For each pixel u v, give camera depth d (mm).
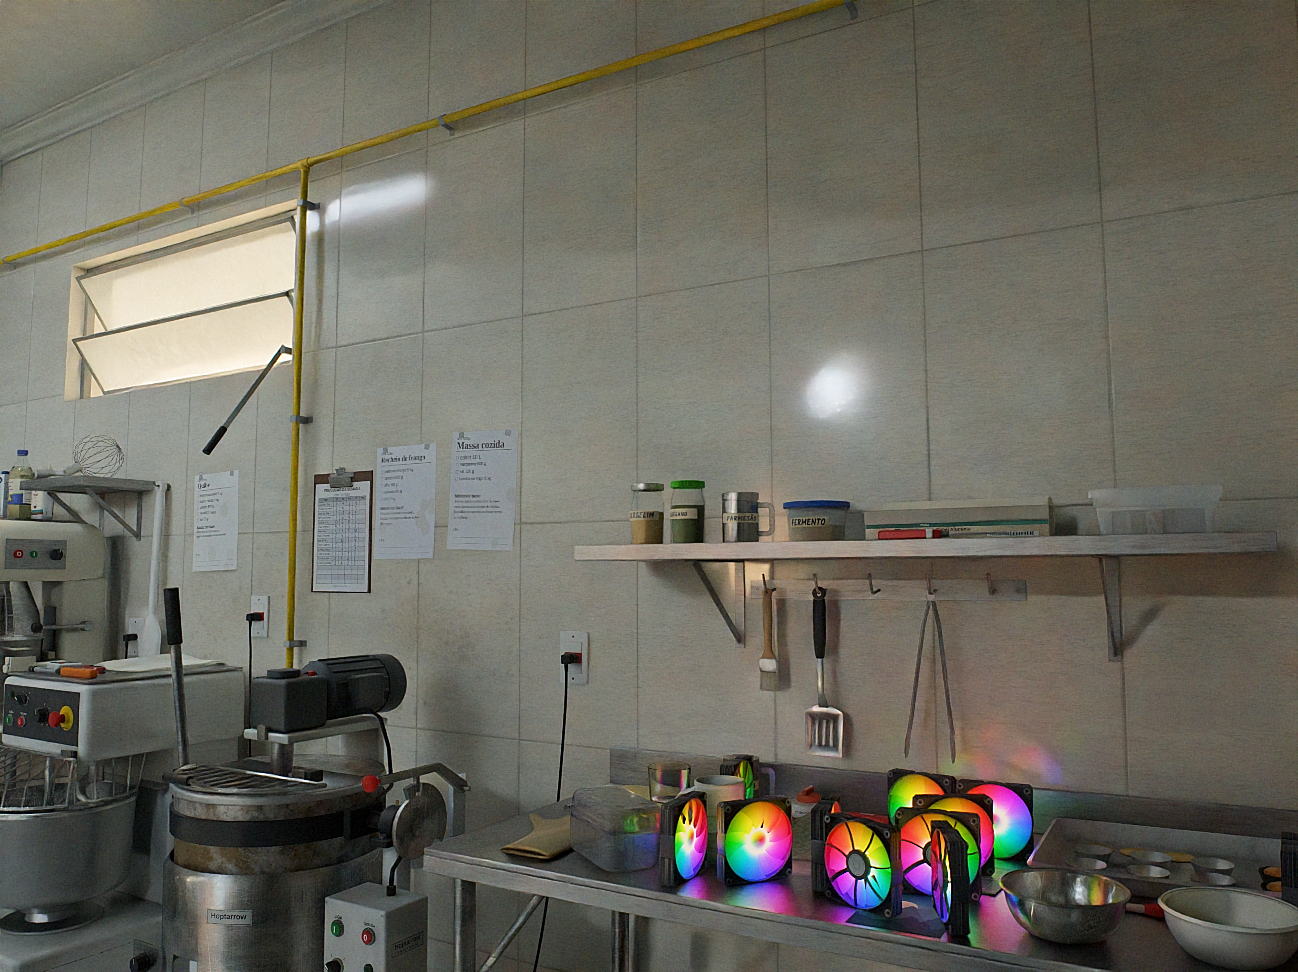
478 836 1724
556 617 2299
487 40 2549
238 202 3020
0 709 2802
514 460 2396
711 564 2107
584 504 2283
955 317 1884
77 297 3493
